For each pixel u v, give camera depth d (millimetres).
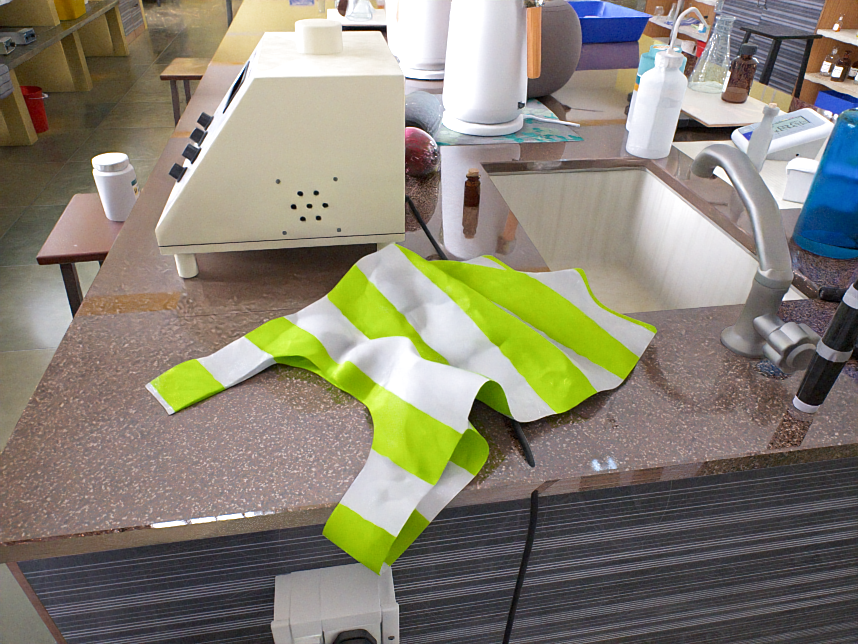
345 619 486
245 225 660
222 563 492
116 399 527
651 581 626
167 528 427
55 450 478
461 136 1125
